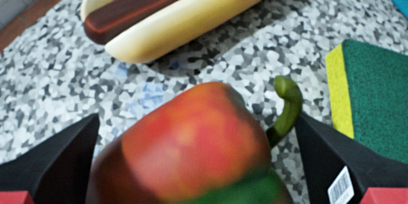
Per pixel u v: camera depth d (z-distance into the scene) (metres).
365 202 0.069
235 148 0.099
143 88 0.167
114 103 0.165
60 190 0.079
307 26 0.178
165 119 0.101
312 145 0.104
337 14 0.181
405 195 0.067
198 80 0.171
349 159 0.081
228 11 0.143
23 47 0.156
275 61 0.176
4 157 0.157
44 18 0.157
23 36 0.155
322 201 0.096
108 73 0.164
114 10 0.119
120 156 0.104
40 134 0.160
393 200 0.066
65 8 0.158
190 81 0.170
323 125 0.106
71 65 0.161
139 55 0.131
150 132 0.102
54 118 0.161
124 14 0.121
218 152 0.098
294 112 0.109
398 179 0.075
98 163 0.109
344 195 0.080
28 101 0.158
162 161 0.099
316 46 0.179
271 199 0.113
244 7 0.149
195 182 0.100
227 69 0.172
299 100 0.105
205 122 0.097
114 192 0.102
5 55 0.154
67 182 0.084
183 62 0.169
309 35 0.178
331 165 0.089
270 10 0.175
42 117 0.160
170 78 0.169
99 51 0.163
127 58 0.132
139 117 0.167
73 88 0.162
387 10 0.186
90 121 0.103
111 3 0.119
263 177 0.111
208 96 0.102
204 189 0.101
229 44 0.172
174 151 0.098
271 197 0.113
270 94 0.175
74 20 0.160
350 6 0.182
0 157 0.156
